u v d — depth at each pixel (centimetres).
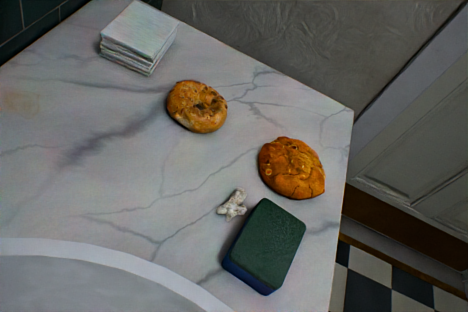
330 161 55.9
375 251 152.7
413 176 129.9
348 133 61.5
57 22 52.8
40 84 45.5
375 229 157.0
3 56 45.1
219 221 43.1
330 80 99.5
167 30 53.9
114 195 40.4
